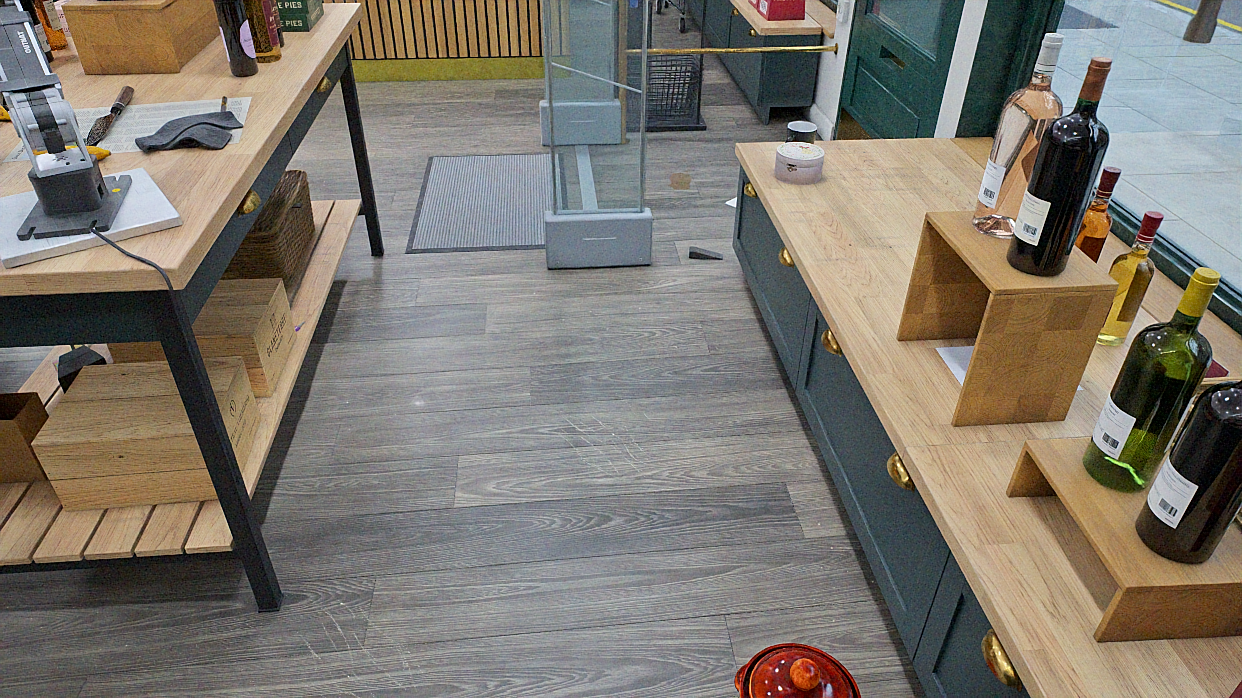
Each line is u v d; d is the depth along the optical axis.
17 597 1.816
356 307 2.799
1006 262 1.480
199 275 1.478
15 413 1.820
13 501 1.763
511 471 2.154
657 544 1.956
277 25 2.210
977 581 1.286
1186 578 1.131
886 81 3.402
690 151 3.968
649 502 2.068
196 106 1.855
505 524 2.004
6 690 1.634
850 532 1.993
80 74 2.040
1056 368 1.516
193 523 1.729
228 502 1.606
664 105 4.242
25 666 1.677
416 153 3.916
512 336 2.665
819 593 1.844
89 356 2.043
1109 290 1.428
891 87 3.357
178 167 1.576
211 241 1.400
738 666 1.692
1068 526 1.371
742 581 1.869
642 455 2.209
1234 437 1.031
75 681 1.651
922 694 1.645
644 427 2.303
